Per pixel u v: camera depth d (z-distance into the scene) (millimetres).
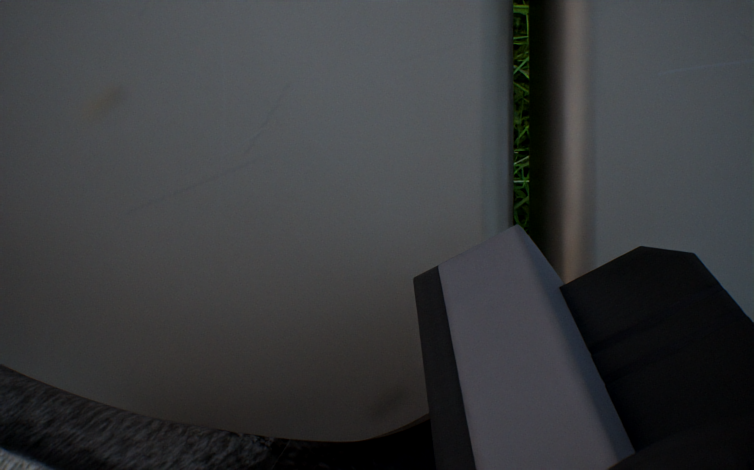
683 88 92
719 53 92
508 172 93
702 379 59
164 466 74
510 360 61
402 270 92
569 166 93
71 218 91
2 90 89
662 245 93
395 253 92
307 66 90
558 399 55
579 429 51
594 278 76
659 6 91
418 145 91
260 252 92
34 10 89
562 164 93
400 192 92
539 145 98
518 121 795
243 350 92
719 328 63
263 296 92
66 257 91
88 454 74
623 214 93
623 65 91
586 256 93
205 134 90
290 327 92
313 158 91
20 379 78
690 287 68
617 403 61
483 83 91
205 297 92
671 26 91
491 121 92
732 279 94
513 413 56
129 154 90
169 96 90
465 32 91
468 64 91
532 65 100
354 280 92
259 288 92
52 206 90
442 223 92
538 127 99
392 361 93
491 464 52
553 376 57
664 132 92
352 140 91
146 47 89
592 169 92
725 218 93
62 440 75
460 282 75
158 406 93
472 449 54
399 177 92
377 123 91
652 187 93
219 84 90
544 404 55
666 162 93
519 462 51
